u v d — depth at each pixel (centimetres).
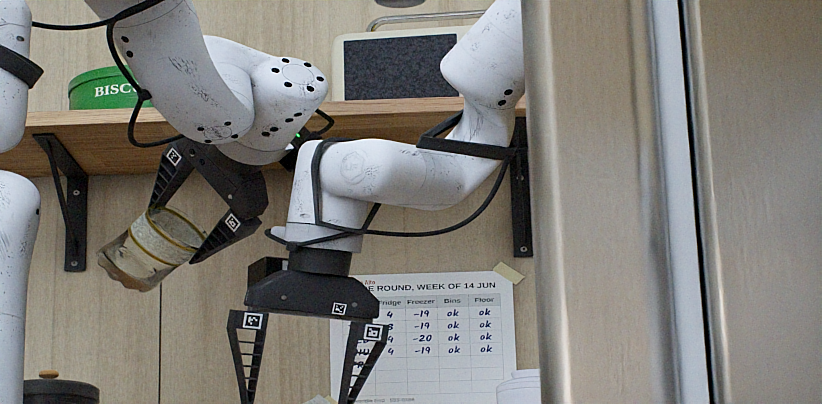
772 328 85.9
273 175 273.2
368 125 255.8
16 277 180.9
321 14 280.6
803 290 86.3
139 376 265.0
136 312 268.0
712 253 87.2
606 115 89.5
